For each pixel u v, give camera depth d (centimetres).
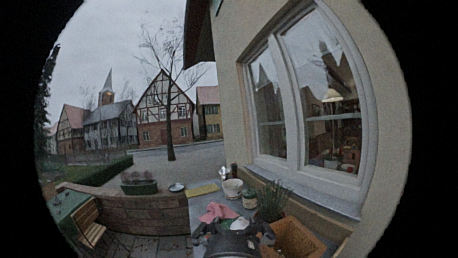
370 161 17.7
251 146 120.0
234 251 7.3
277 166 83.4
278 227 24.3
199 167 429.8
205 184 105.9
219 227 15.7
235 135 142.7
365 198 15.2
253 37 74.5
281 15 43.8
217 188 94.0
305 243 15.2
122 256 38.5
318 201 37.7
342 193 30.1
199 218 56.6
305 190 51.5
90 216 33.1
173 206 109.2
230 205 68.8
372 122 17.2
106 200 79.4
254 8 58.0
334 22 16.8
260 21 59.5
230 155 168.5
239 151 136.1
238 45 100.8
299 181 61.3
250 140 119.6
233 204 69.6
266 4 44.9
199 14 225.0
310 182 52.5
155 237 94.9
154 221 100.7
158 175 351.7
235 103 131.4
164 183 287.6
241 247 8.0
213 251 7.8
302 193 49.8
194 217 57.6
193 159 569.3
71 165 294.6
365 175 19.2
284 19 45.1
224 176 97.4
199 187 98.1
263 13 52.6
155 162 542.2
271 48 68.1
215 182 109.0
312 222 31.0
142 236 89.1
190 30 283.2
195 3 170.3
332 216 28.1
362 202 16.4
